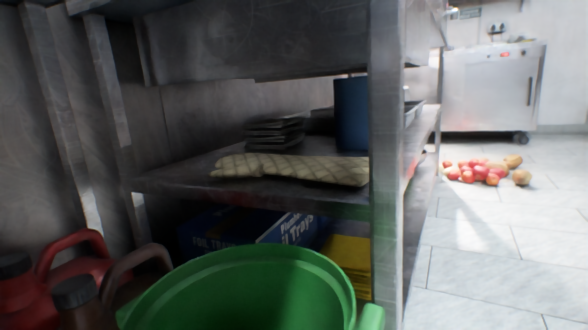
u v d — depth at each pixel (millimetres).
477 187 1892
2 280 444
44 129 626
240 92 1185
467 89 2916
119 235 777
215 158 888
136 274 824
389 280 360
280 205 542
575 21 2937
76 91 675
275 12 539
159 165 872
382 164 328
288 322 418
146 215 774
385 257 354
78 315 373
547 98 3169
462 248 1240
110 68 678
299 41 533
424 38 715
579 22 2926
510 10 3125
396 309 365
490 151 2732
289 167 626
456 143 3165
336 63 513
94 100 709
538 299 938
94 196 718
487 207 1600
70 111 612
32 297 461
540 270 1071
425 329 857
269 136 993
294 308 408
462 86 2909
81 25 679
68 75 660
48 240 641
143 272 798
